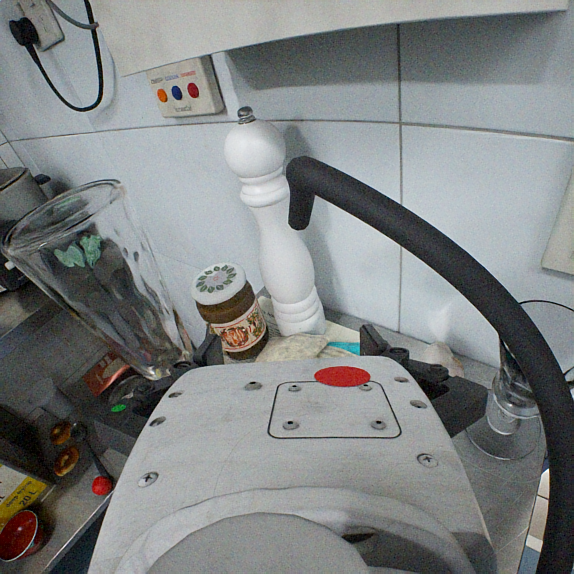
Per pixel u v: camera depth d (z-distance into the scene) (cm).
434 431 8.6
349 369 12.7
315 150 33.0
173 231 63.8
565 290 27.2
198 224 56.4
